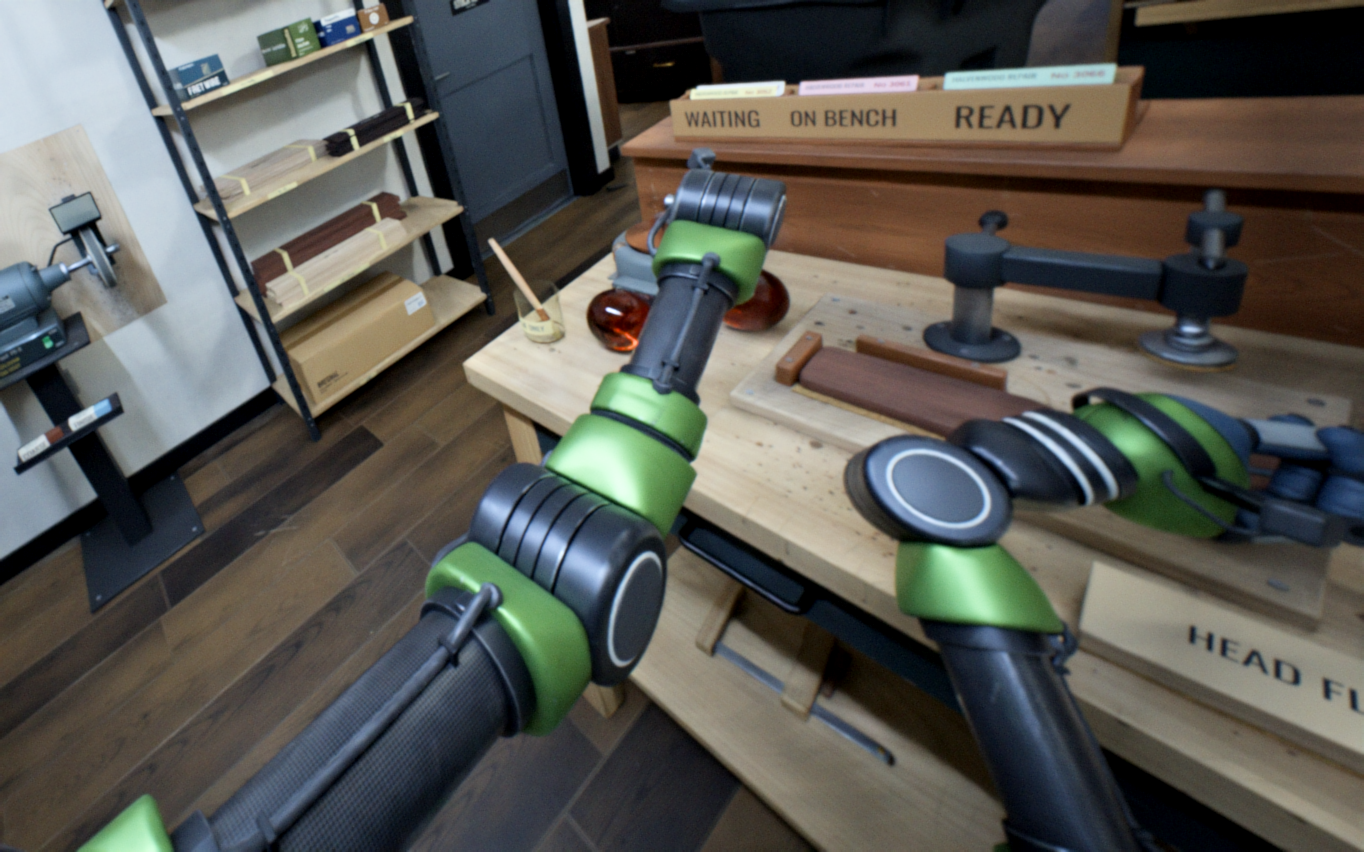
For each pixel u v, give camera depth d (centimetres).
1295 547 38.7
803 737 83.5
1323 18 138.6
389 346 220.8
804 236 84.0
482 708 28.2
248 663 141.5
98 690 147.8
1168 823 38.4
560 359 81.9
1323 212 48.5
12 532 193.5
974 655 34.8
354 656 134.8
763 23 201.3
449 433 190.2
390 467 184.9
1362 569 37.9
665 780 99.1
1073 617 40.3
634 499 36.7
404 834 24.7
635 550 33.0
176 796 120.6
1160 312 58.6
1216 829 36.3
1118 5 160.8
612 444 39.2
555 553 33.8
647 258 81.9
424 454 185.3
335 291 245.5
